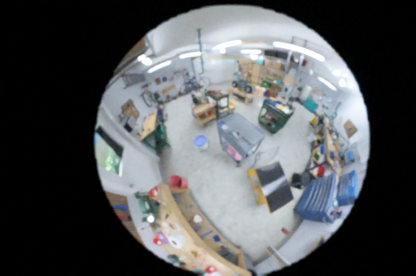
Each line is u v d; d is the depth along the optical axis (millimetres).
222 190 1382
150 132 1163
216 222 982
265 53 2012
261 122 2516
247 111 2853
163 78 2523
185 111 2916
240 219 1033
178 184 1355
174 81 3228
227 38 1188
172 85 3302
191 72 3519
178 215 479
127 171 469
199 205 1165
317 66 1018
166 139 1828
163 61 1812
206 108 1962
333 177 550
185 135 2159
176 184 1283
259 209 1138
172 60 2132
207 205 1183
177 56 2123
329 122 1535
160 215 388
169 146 1866
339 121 1212
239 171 1619
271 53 1840
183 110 2976
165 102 3715
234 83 3031
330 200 346
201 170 1604
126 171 447
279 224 865
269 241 633
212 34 812
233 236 796
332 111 1971
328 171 1035
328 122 1512
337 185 402
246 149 924
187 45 1192
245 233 833
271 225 886
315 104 2924
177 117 2700
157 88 2720
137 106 1166
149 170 1080
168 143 1979
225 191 1373
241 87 2828
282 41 724
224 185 1443
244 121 1253
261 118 2403
